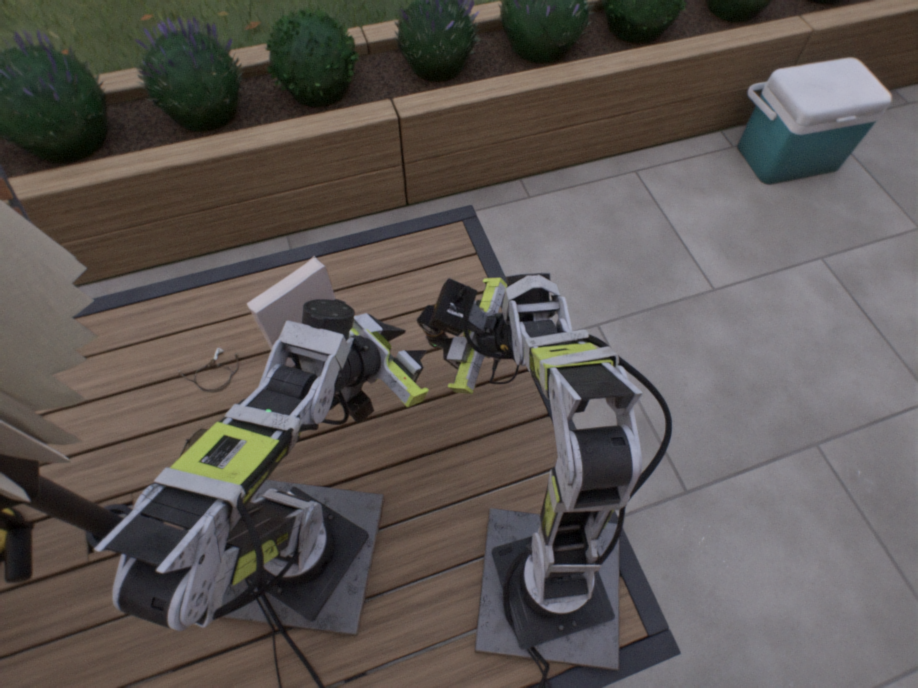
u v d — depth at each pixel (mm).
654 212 2255
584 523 732
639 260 2141
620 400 536
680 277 2109
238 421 621
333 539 890
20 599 865
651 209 2262
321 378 680
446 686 828
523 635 834
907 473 1776
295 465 976
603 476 542
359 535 894
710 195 2307
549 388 600
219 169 1823
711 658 1519
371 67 2073
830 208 2292
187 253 2062
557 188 2301
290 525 707
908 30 2361
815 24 2201
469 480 972
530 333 759
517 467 985
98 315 1104
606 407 1854
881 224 2260
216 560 535
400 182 2124
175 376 1050
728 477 1756
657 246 2175
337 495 938
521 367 1076
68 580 880
